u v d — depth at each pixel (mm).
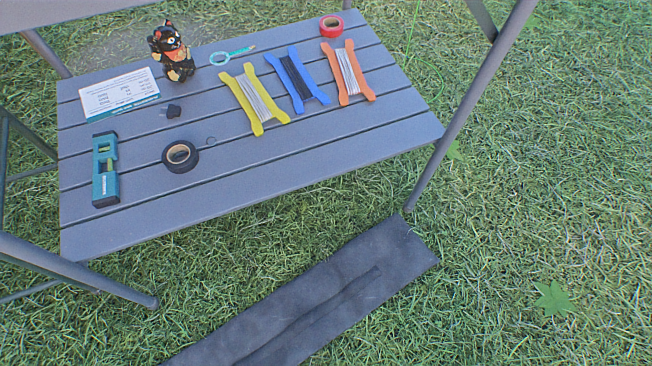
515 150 997
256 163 618
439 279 812
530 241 842
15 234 853
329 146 636
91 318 767
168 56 658
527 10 393
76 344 735
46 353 732
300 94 681
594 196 912
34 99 1078
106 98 693
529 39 1233
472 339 727
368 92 691
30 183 938
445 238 863
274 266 826
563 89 1115
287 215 893
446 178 949
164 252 843
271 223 881
